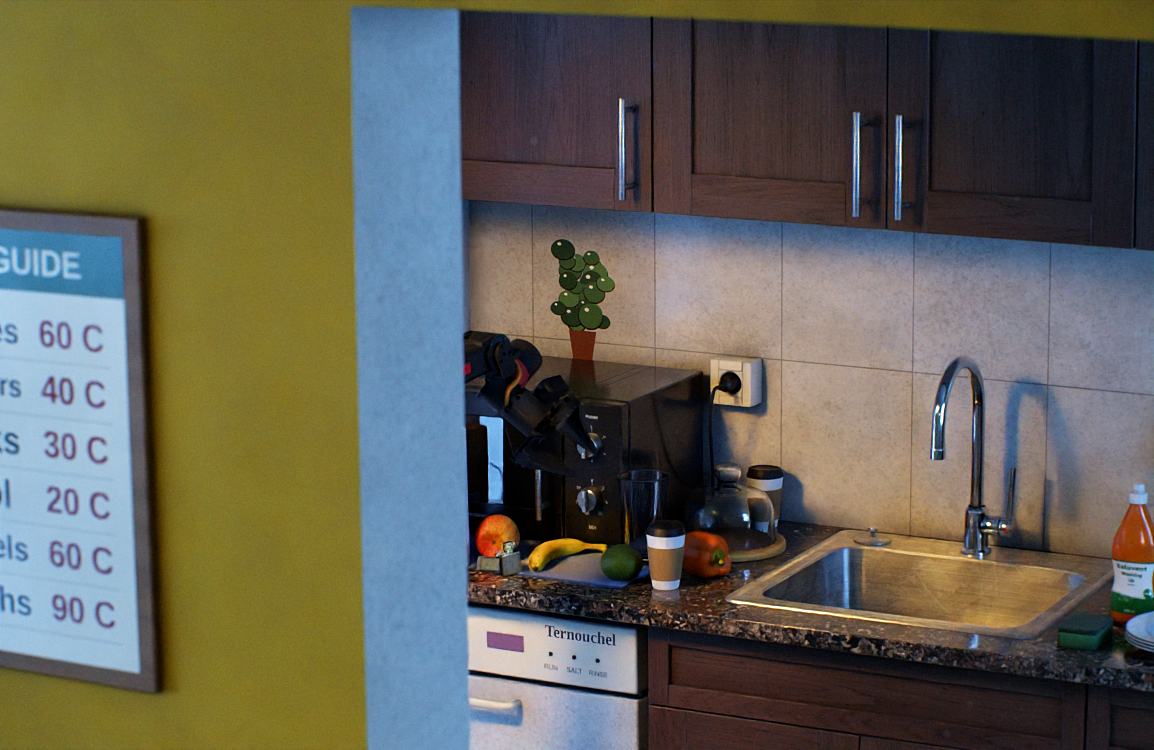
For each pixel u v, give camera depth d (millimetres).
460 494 3180
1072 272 5321
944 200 5049
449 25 3069
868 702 5022
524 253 5813
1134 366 5303
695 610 5102
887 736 5009
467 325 5887
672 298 5689
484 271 5860
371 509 3028
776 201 5188
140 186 3057
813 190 5153
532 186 5396
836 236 5513
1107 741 4832
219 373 3057
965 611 5401
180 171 3031
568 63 5325
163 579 3140
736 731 5136
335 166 2947
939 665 4942
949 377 5217
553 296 5802
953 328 5445
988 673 4905
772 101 5163
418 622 3130
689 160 5247
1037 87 4943
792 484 5651
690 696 5163
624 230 5706
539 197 5394
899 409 5524
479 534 5385
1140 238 4906
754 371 5604
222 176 3009
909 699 4987
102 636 3174
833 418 5587
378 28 2952
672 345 5708
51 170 3104
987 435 5455
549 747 5319
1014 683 4887
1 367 3166
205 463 3086
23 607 3216
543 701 5306
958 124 5019
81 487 3148
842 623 5020
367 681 3052
